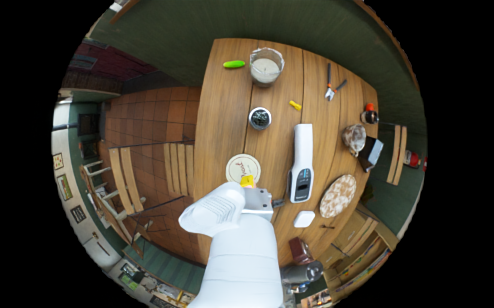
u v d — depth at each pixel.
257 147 0.325
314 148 0.308
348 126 0.257
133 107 1.167
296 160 0.272
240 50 0.291
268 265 0.055
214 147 0.336
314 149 0.309
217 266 0.054
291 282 0.244
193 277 1.067
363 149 0.259
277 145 0.319
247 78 0.302
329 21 0.124
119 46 0.194
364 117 0.245
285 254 0.379
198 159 0.346
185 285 0.786
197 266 1.399
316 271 0.214
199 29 0.278
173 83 1.072
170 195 1.261
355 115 0.275
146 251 1.211
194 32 0.293
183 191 0.712
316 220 0.339
